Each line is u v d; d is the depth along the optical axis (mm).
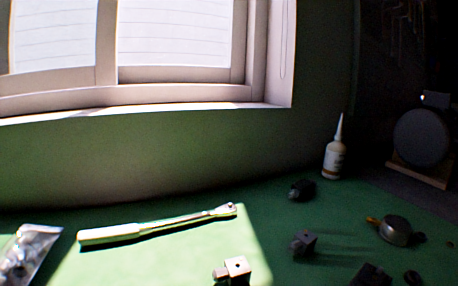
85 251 220
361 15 512
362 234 283
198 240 284
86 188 326
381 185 454
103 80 398
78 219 283
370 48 574
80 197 323
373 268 166
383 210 344
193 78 536
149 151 370
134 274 205
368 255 235
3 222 208
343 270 217
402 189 422
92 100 395
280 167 542
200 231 305
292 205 386
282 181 492
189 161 415
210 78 559
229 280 201
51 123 268
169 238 281
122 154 346
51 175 286
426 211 313
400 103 827
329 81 544
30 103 319
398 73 740
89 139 310
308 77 501
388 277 149
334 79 553
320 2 453
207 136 418
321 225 319
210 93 527
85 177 321
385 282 144
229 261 216
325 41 497
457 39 1025
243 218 344
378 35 585
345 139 666
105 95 407
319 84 527
